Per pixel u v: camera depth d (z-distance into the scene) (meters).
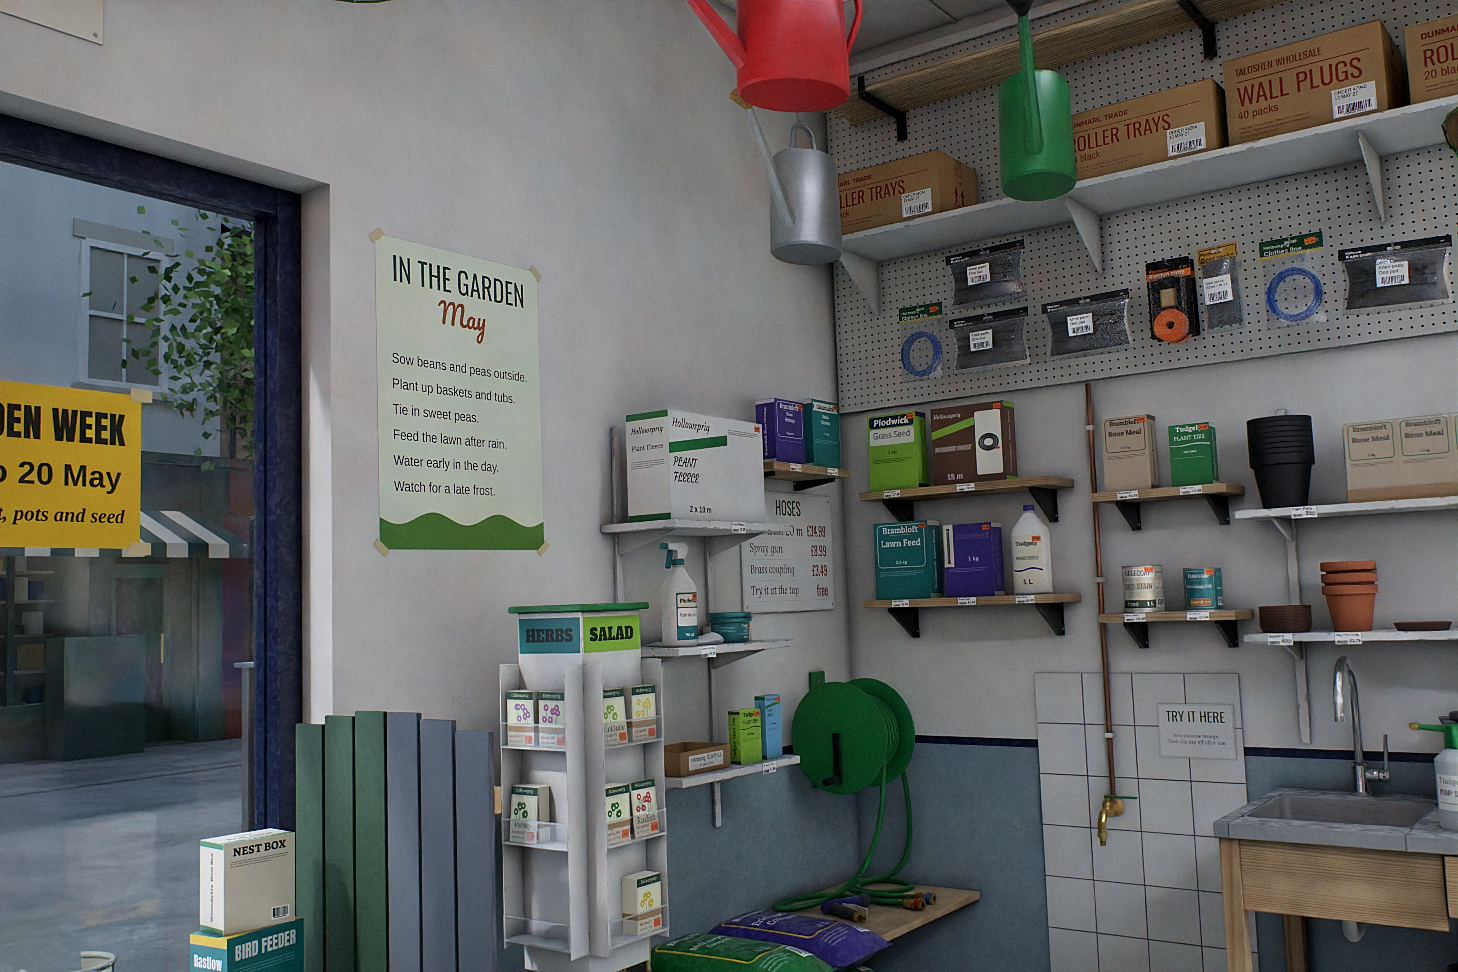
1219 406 3.629
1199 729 3.600
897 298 4.246
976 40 4.126
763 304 4.060
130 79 2.415
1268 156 3.368
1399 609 3.328
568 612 2.727
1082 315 3.620
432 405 2.938
